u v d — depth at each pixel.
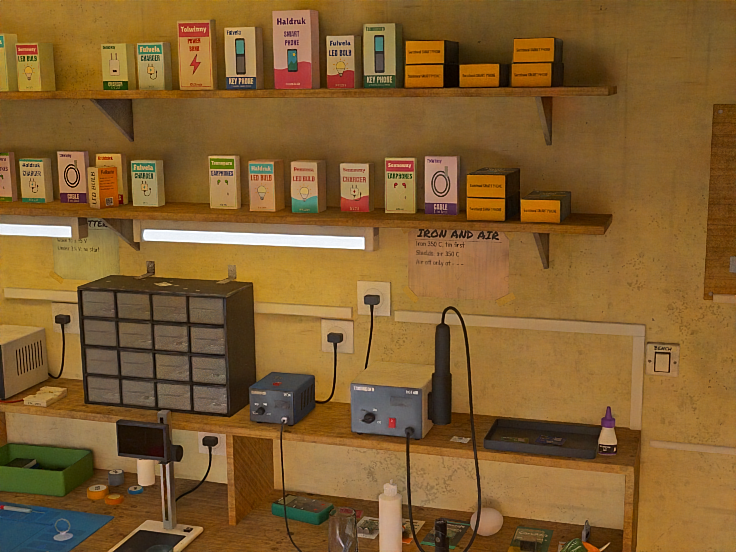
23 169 2.673
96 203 2.538
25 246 2.822
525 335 2.444
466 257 2.450
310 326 2.608
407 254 2.495
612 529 2.455
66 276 2.797
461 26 2.357
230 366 2.495
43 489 2.691
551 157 2.349
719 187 2.231
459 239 2.447
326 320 2.581
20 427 2.938
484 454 2.263
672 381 2.359
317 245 2.378
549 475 2.489
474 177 2.232
